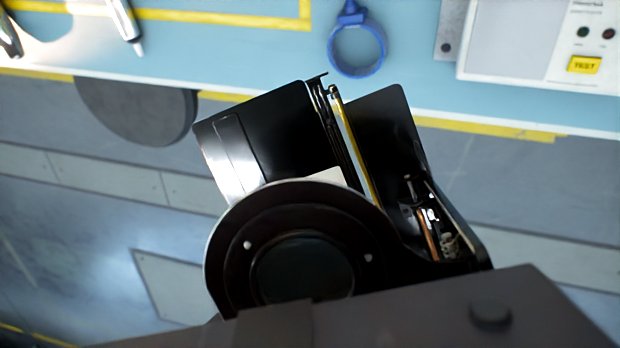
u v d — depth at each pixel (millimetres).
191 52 500
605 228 1391
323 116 137
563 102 414
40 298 3044
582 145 1245
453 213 106
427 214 146
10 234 2584
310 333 71
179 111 947
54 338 3459
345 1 415
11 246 2677
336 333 72
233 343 73
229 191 157
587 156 1261
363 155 144
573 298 1614
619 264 1459
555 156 1289
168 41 500
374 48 436
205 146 153
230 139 150
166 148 1743
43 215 2337
